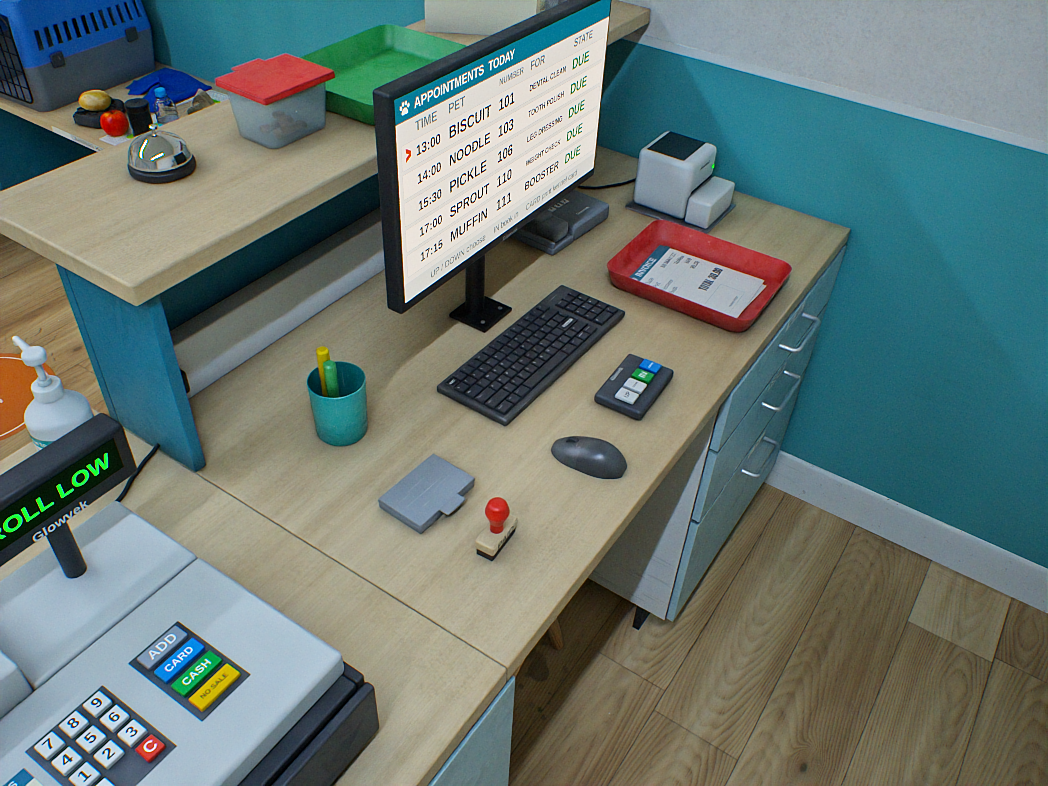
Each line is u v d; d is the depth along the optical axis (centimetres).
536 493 120.4
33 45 235.2
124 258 101.6
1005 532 197.9
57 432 109.3
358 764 91.0
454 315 148.8
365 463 123.1
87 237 104.5
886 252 178.6
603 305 151.2
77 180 114.6
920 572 209.6
